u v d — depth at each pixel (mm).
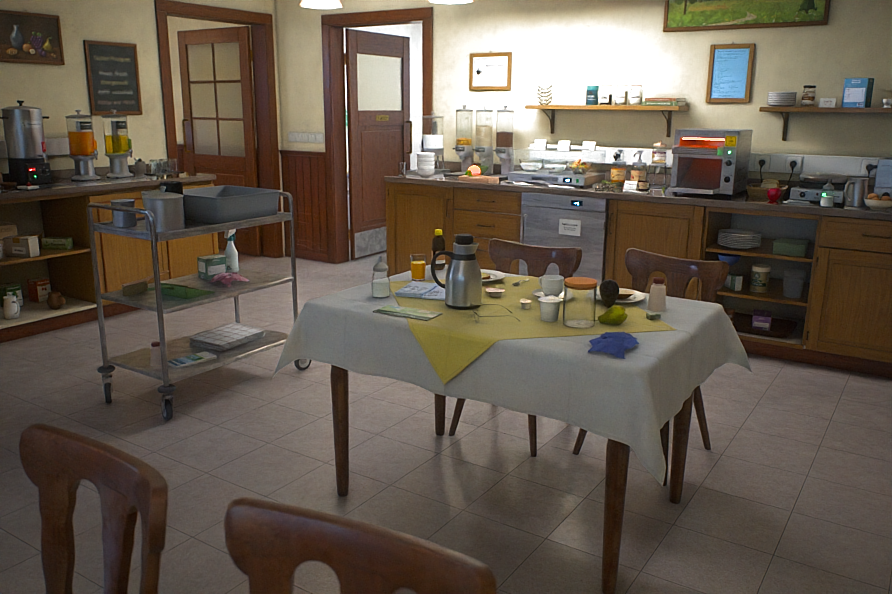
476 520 2670
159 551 1231
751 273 4490
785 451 3225
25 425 3421
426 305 2593
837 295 4112
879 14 4272
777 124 4673
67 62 5242
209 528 2606
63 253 4790
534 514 2713
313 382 3977
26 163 4785
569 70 5339
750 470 3054
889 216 3882
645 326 2368
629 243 4701
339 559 1155
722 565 2420
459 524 2644
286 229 7169
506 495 2843
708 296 3064
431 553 1069
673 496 2787
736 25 4669
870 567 2416
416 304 2605
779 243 4283
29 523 2628
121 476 1355
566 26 5287
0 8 4835
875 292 4008
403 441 3290
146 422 3463
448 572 1043
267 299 5647
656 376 2058
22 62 4974
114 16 5481
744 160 4578
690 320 2441
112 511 1373
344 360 2562
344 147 6773
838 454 3202
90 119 5439
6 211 4987
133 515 1356
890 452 3224
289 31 6683
